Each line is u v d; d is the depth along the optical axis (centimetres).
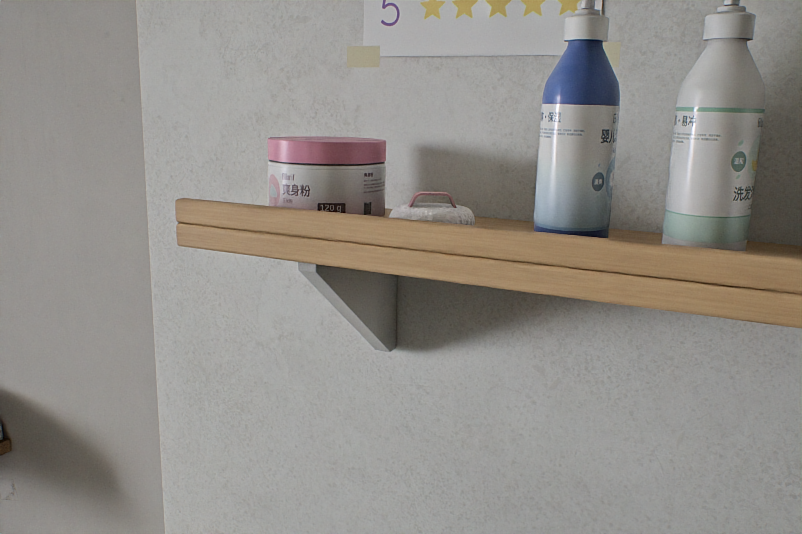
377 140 55.1
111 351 81.9
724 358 53.6
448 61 58.4
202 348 75.8
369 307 59.5
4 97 81.6
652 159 53.1
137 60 72.2
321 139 54.5
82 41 74.9
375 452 68.8
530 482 62.4
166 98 71.6
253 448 75.4
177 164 72.6
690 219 43.1
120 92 74.0
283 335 70.9
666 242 45.1
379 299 61.0
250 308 72.0
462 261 43.3
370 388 67.7
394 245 45.1
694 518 56.8
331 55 62.8
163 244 75.4
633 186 54.0
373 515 70.4
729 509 55.5
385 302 62.2
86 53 75.0
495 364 61.7
